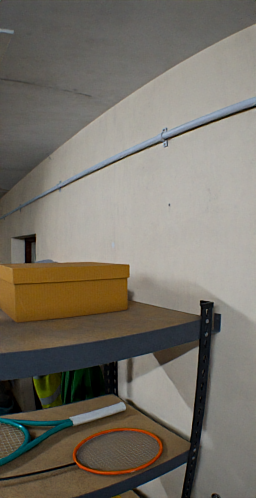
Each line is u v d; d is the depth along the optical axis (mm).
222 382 672
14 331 538
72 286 688
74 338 515
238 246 655
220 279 699
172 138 838
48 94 988
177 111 815
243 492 547
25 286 621
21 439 673
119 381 1077
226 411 650
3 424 737
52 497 450
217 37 635
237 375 636
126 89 979
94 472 549
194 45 688
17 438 674
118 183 1085
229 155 668
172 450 649
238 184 651
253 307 614
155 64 807
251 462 554
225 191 684
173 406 819
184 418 775
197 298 762
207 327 654
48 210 1730
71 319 663
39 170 1915
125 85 949
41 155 1741
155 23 601
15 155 1700
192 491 705
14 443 647
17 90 928
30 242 2697
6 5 481
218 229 705
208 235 733
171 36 655
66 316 677
